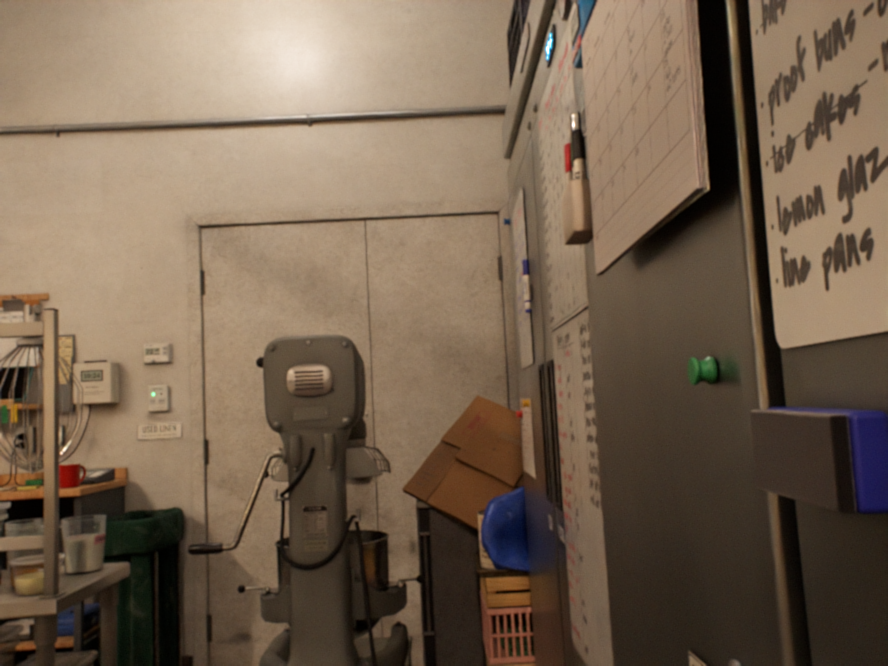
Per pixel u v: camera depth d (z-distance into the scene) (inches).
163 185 157.05
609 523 44.21
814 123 18.62
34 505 145.65
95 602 149.85
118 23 160.03
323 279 155.33
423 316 154.65
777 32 20.36
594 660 57.36
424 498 118.21
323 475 100.41
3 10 160.26
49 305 154.92
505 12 160.19
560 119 60.01
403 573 150.23
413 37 159.75
